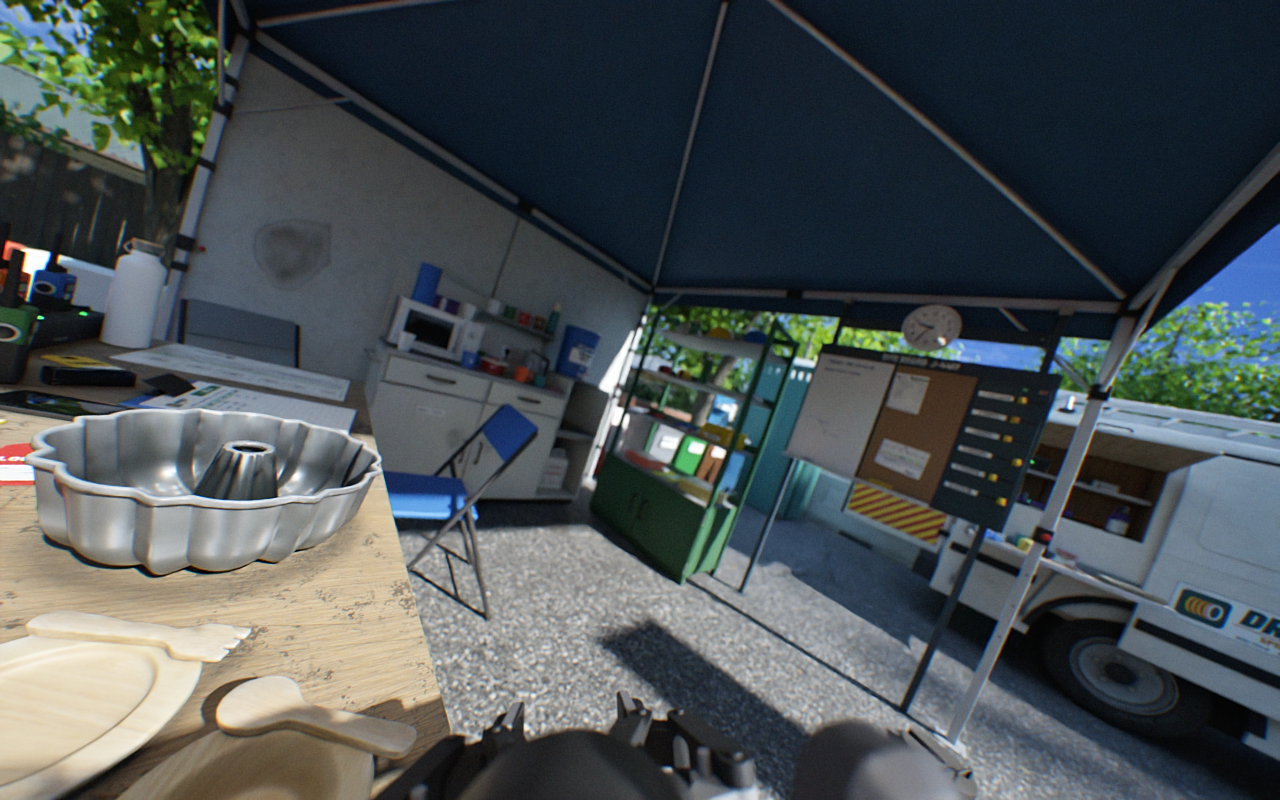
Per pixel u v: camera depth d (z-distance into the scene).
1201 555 1.783
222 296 1.595
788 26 1.348
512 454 1.162
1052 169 1.125
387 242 1.973
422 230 2.075
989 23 0.885
